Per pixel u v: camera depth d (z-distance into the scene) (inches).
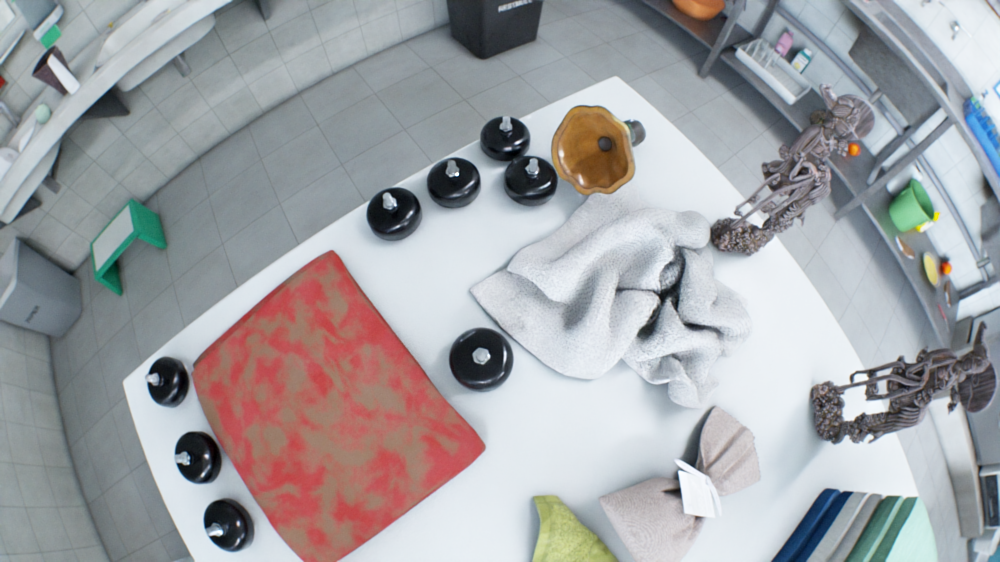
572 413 13.35
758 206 12.60
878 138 52.36
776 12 57.42
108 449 39.42
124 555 32.70
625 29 72.62
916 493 10.59
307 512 11.35
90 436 39.64
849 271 52.56
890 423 8.56
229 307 14.51
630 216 13.73
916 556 5.42
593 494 12.27
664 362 13.41
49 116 21.32
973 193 33.38
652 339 12.80
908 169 44.55
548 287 13.79
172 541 35.63
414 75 65.15
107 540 32.99
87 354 44.88
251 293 14.76
